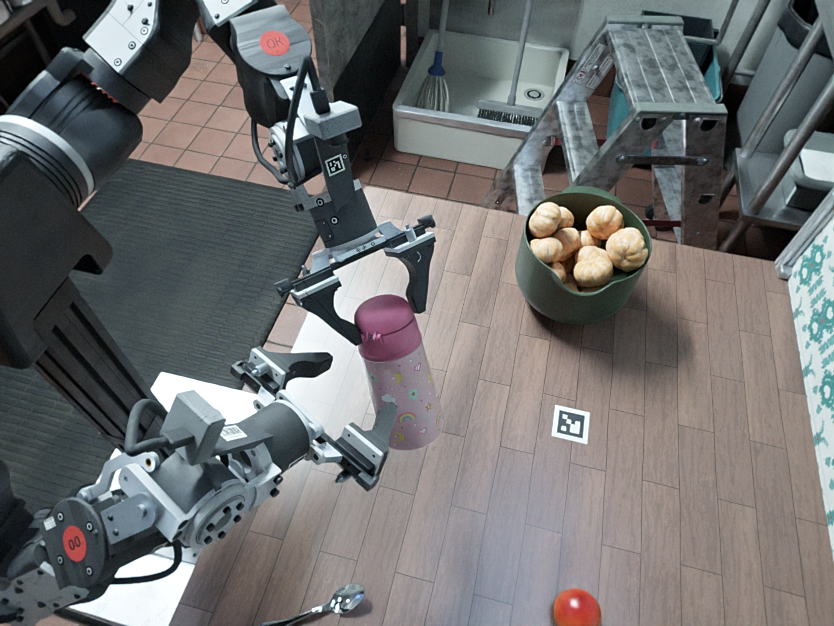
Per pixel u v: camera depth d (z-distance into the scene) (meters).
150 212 2.151
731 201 2.238
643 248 0.862
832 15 1.417
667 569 0.765
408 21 2.577
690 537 0.790
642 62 1.431
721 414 0.900
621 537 0.789
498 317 1.004
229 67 2.740
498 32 2.520
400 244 0.584
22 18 2.263
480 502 0.814
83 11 2.482
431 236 0.582
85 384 0.642
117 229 2.098
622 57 1.443
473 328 0.990
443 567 0.763
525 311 1.013
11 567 0.459
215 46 2.848
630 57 1.443
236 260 2.017
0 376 1.736
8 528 0.502
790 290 1.043
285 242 2.070
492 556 0.772
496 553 0.774
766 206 1.811
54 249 0.517
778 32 1.975
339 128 0.455
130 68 0.548
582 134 1.616
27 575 0.449
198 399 0.381
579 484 0.831
